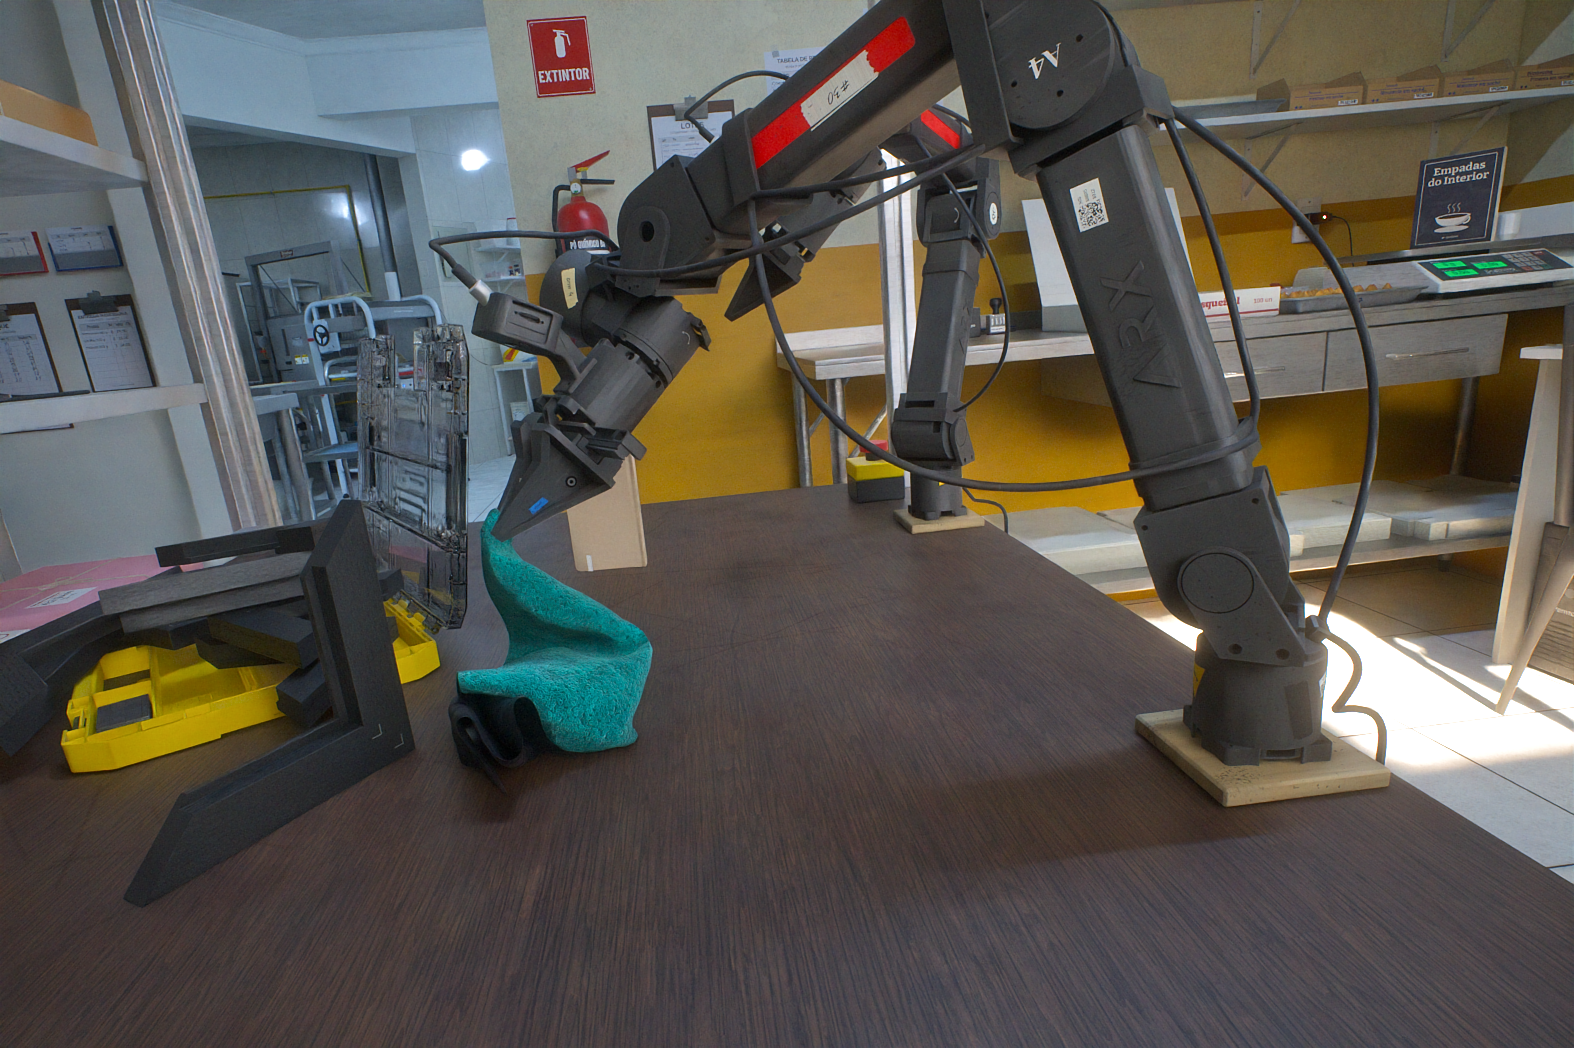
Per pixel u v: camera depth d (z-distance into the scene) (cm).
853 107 46.1
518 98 216.9
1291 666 42.3
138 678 75.7
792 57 219.9
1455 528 206.1
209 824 45.5
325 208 790.1
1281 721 43.1
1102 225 41.3
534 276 228.6
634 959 36.2
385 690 55.0
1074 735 51.2
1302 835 40.1
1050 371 230.2
